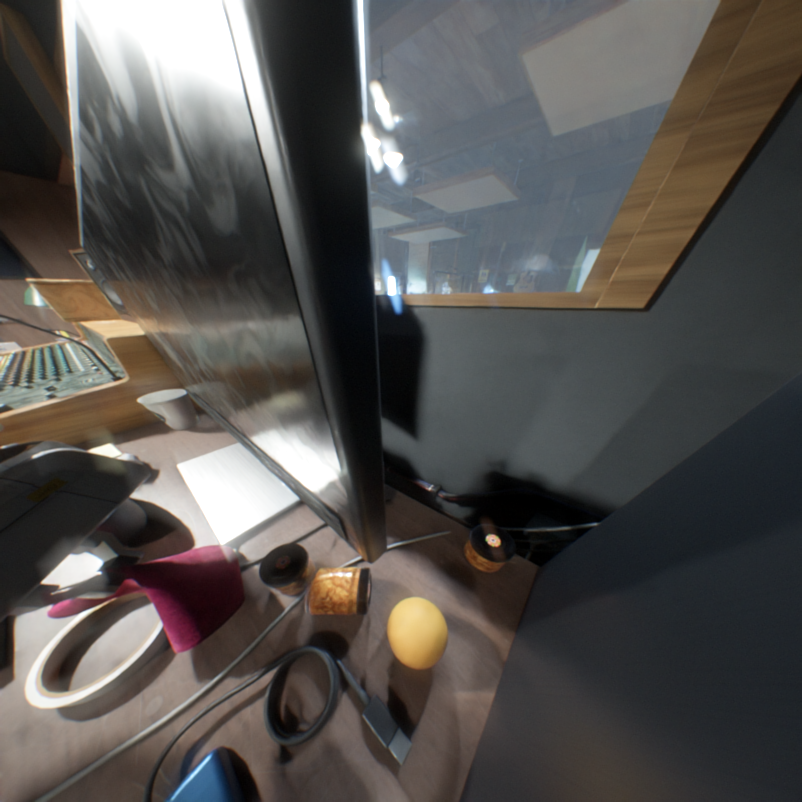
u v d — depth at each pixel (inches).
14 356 37.53
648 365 15.14
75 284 32.24
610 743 3.14
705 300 12.46
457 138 107.48
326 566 11.22
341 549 11.97
